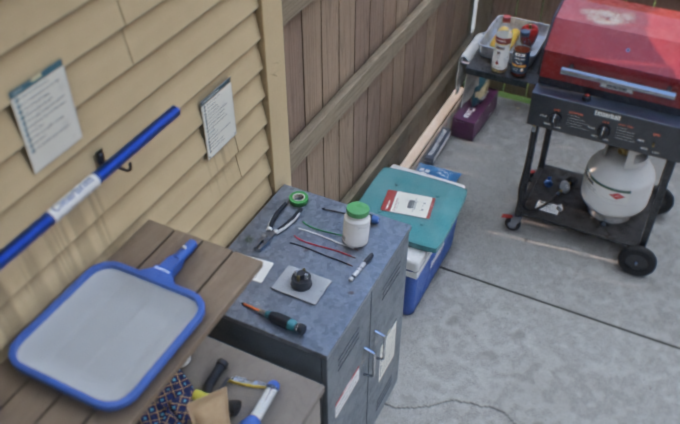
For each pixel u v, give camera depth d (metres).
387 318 2.671
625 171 3.491
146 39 1.843
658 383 3.168
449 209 3.383
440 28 4.118
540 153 4.345
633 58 3.056
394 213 3.363
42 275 1.772
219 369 2.151
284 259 2.457
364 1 3.086
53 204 1.723
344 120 3.275
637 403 3.097
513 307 3.487
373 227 2.565
